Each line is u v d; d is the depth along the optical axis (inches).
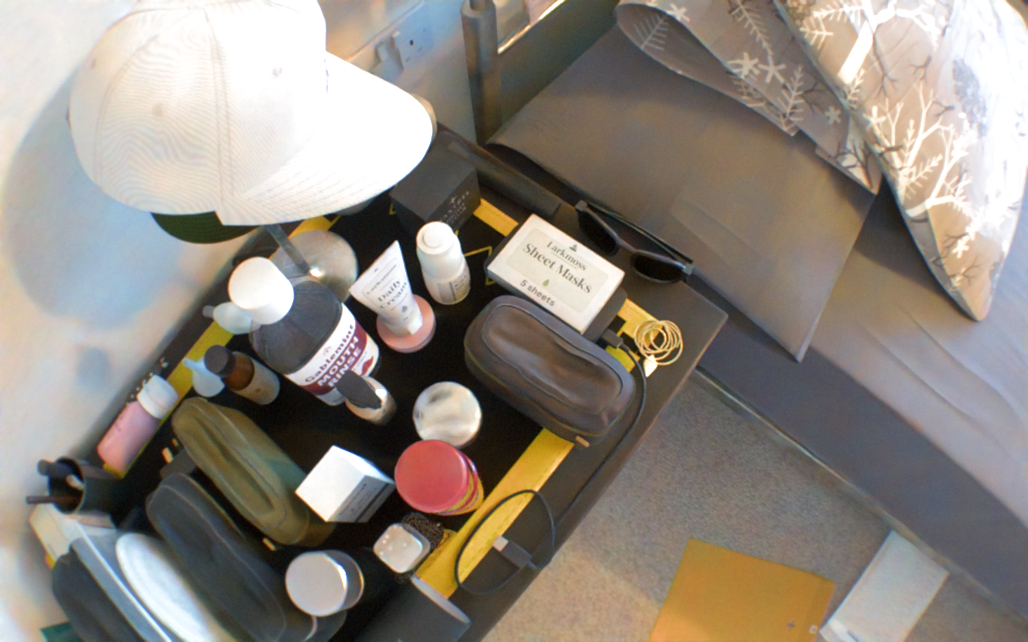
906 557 40.81
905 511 32.16
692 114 26.87
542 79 42.69
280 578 16.63
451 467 16.15
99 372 21.73
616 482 44.89
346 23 22.97
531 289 22.76
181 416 18.05
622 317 23.94
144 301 22.35
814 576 41.45
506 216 25.55
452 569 20.49
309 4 11.64
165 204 12.17
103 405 22.94
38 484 20.51
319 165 13.90
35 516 20.17
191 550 16.58
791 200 25.83
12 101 11.76
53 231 15.96
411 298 21.05
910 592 39.44
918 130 24.00
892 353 26.96
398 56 26.99
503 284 23.46
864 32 22.10
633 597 41.61
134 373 24.04
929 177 24.87
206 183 12.17
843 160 25.77
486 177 25.25
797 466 44.96
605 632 40.64
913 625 38.68
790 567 41.85
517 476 21.75
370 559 18.33
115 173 11.29
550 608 41.40
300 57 11.79
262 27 10.77
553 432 21.66
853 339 27.24
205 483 19.14
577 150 27.71
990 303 27.94
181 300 24.61
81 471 18.09
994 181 27.23
